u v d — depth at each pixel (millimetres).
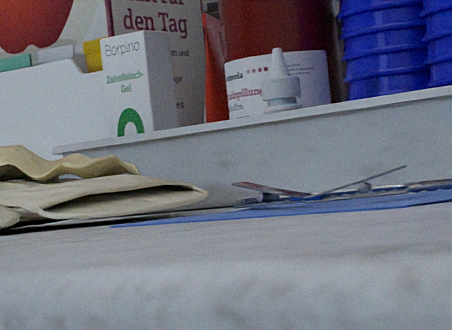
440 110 541
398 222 238
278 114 597
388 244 168
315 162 594
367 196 376
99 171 579
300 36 703
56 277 190
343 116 577
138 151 678
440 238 170
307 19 705
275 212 391
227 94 733
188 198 522
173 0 849
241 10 709
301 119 594
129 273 179
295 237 217
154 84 718
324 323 149
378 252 153
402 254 148
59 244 313
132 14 815
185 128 642
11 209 518
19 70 853
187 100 851
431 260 143
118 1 806
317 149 592
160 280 172
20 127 855
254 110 706
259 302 157
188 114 850
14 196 537
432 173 551
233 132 626
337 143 583
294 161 603
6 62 889
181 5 856
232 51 717
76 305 182
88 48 838
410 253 147
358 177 579
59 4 878
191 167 653
